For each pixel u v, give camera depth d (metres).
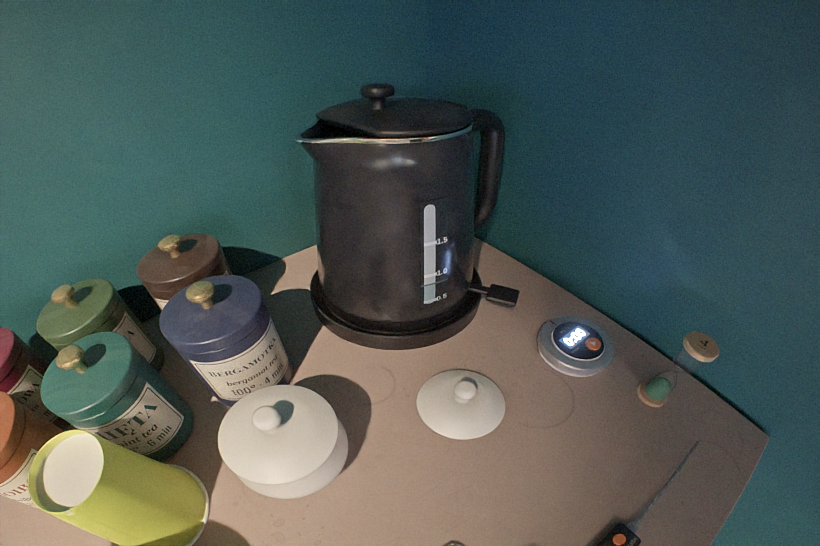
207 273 0.305
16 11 0.133
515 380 0.342
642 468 0.278
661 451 0.286
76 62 0.189
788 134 0.163
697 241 0.273
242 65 0.274
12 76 0.165
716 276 0.275
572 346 0.339
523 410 0.321
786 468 0.283
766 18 0.124
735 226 0.237
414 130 0.216
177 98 0.264
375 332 0.366
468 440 0.304
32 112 0.195
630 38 0.205
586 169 0.321
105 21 0.179
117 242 0.326
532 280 0.436
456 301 0.358
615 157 0.290
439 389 0.318
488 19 0.280
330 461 0.241
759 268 0.237
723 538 0.395
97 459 0.187
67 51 0.179
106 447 0.188
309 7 0.259
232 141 0.327
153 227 0.341
